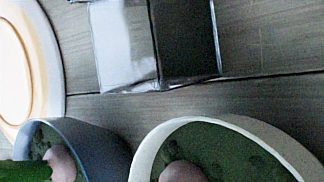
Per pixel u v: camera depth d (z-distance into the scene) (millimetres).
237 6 307
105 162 378
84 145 374
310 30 270
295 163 210
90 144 380
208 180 265
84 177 384
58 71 506
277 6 284
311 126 282
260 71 303
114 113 449
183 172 263
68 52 495
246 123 236
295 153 220
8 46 568
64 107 521
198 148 269
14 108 592
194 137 271
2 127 644
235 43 315
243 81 316
